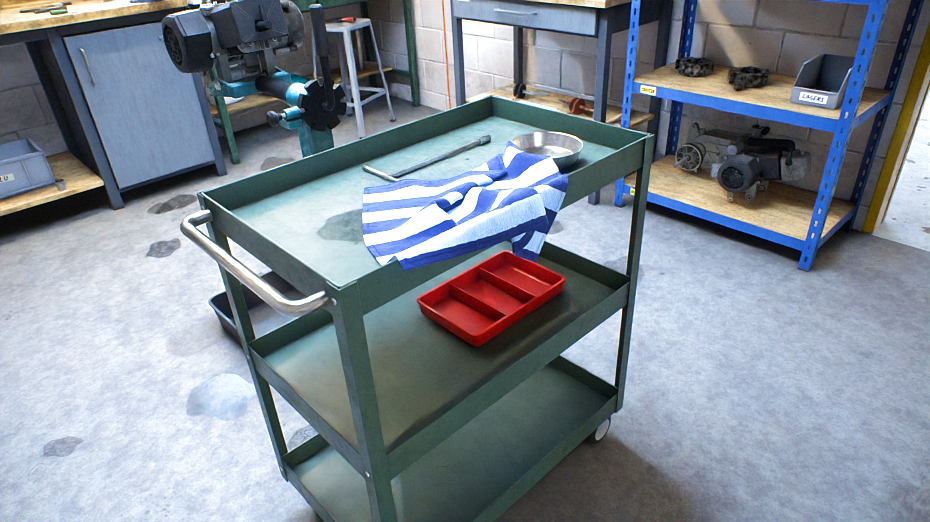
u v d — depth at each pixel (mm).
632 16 2404
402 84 4420
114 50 2804
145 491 1580
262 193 1151
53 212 3084
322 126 1360
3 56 3065
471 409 1102
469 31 3717
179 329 2177
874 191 2426
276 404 1829
